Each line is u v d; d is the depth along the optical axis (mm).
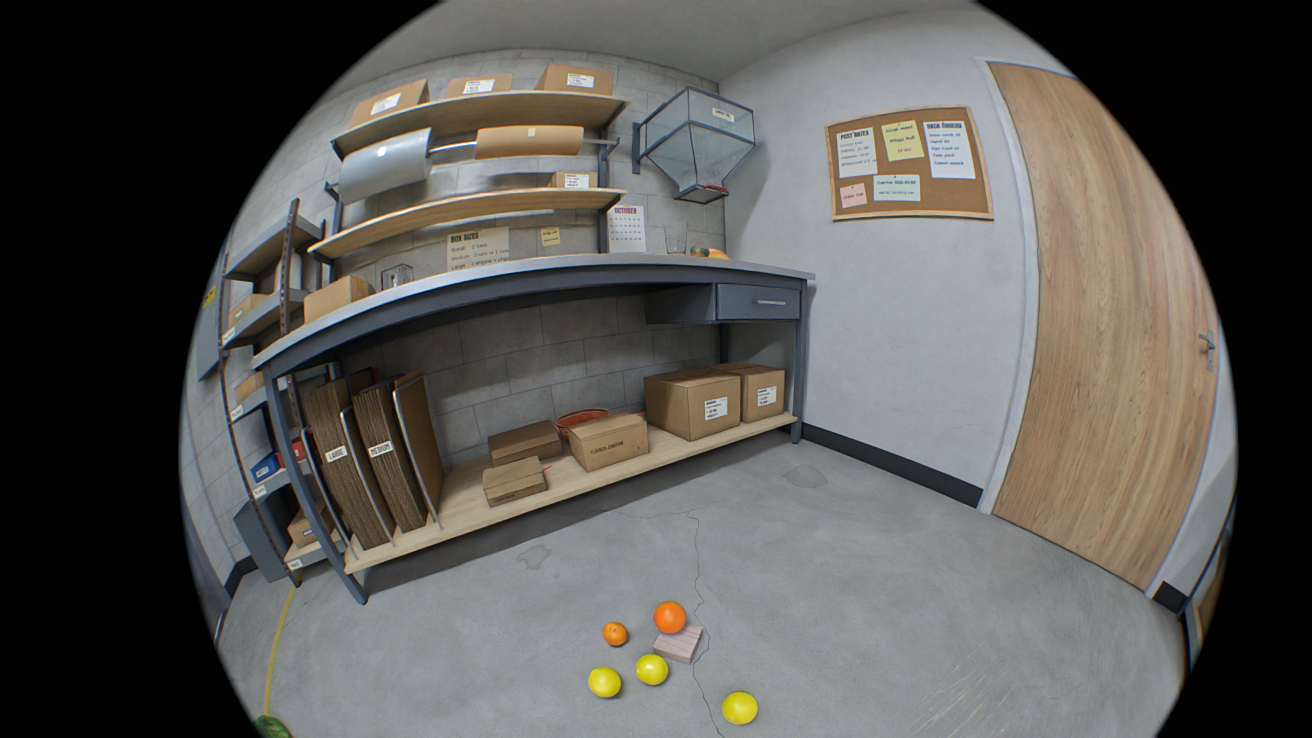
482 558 914
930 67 365
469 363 1188
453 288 601
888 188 908
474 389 1243
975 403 981
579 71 618
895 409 1296
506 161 877
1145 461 359
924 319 1054
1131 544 412
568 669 595
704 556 968
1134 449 406
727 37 683
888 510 1127
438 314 967
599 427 1184
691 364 1956
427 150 496
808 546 985
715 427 1446
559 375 1491
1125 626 281
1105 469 537
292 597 426
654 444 1369
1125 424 434
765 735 463
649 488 1350
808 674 585
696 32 636
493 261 1082
